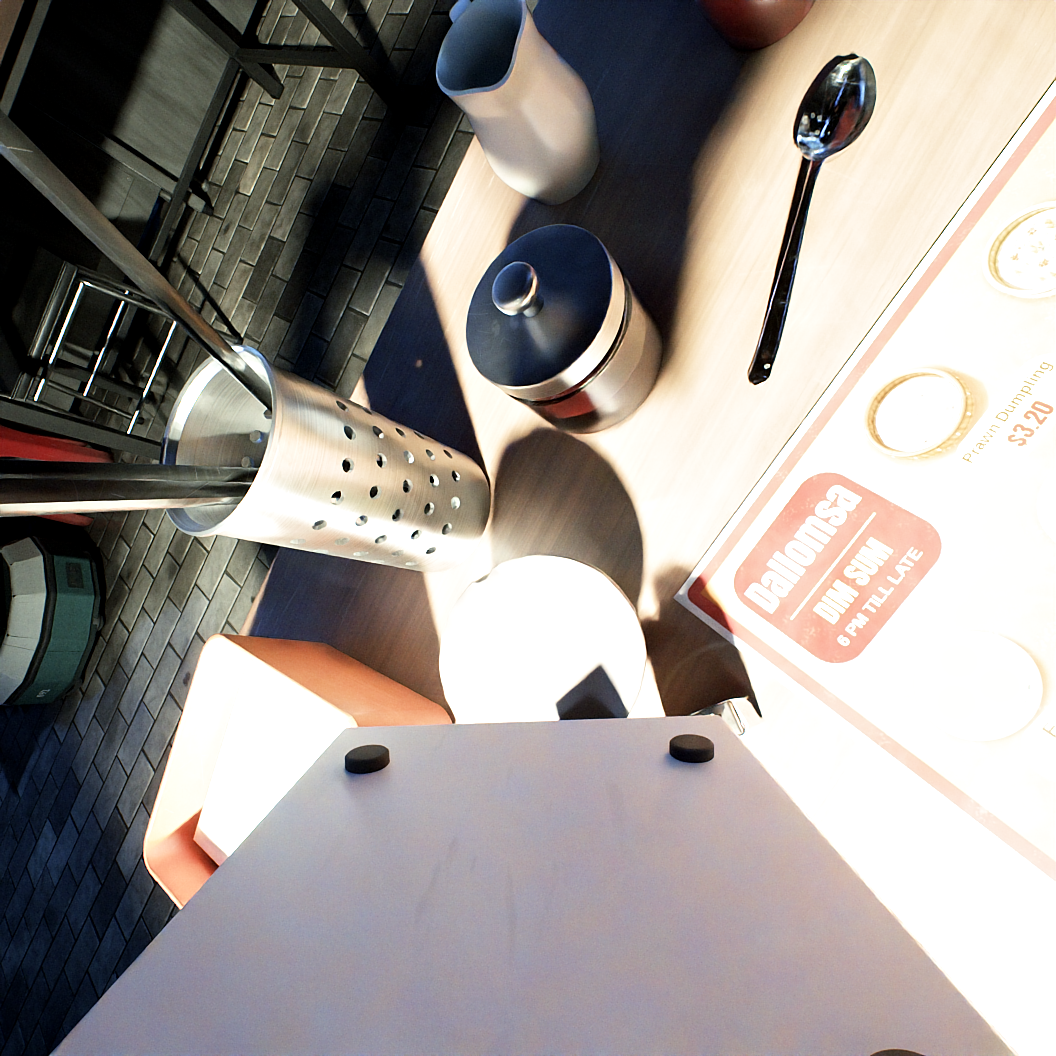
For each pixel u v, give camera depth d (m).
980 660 0.202
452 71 0.281
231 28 1.965
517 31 0.277
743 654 0.243
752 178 0.274
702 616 0.253
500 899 0.053
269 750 0.305
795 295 0.256
